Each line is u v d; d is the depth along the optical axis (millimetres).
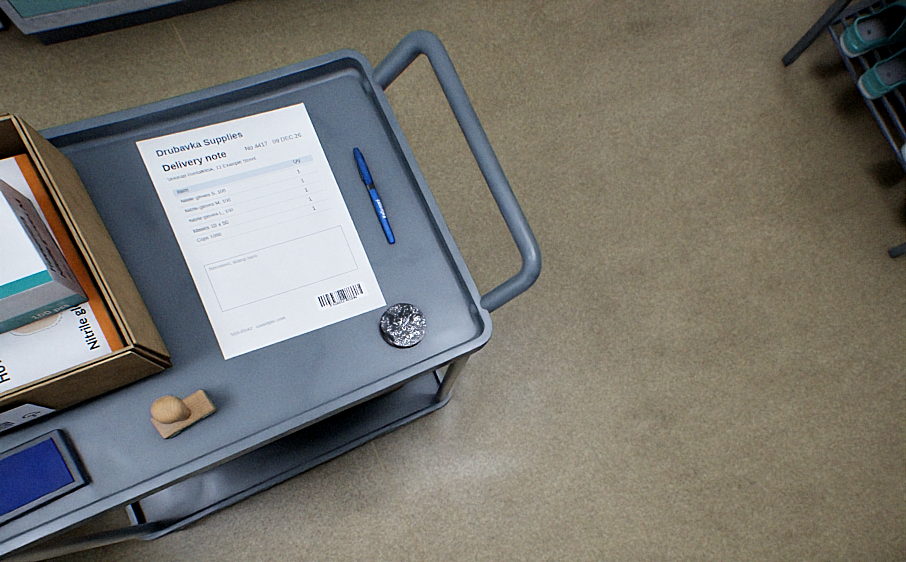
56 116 1630
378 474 1575
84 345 705
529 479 1623
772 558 1672
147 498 1400
